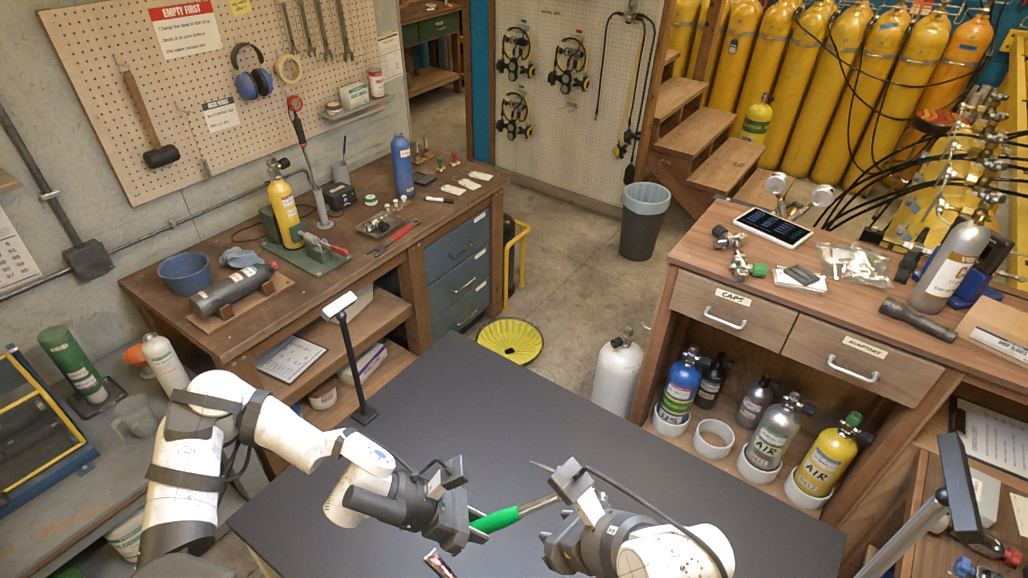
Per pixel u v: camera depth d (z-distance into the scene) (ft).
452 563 4.182
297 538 4.319
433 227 7.531
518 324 9.976
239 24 6.344
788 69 13.772
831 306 4.557
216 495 2.531
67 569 5.829
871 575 3.045
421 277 7.915
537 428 5.172
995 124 6.479
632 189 11.524
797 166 14.813
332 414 7.894
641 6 10.411
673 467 4.861
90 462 5.482
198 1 5.904
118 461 5.513
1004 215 6.380
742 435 6.776
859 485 5.232
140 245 6.491
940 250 4.265
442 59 20.489
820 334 4.601
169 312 5.990
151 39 5.686
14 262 5.540
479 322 10.265
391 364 8.676
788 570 4.173
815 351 4.709
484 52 13.043
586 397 8.882
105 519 5.153
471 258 8.923
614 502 4.592
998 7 12.321
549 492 4.657
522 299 10.808
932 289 4.364
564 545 2.380
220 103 6.518
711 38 13.023
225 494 6.969
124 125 5.866
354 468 2.786
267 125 7.125
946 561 3.906
